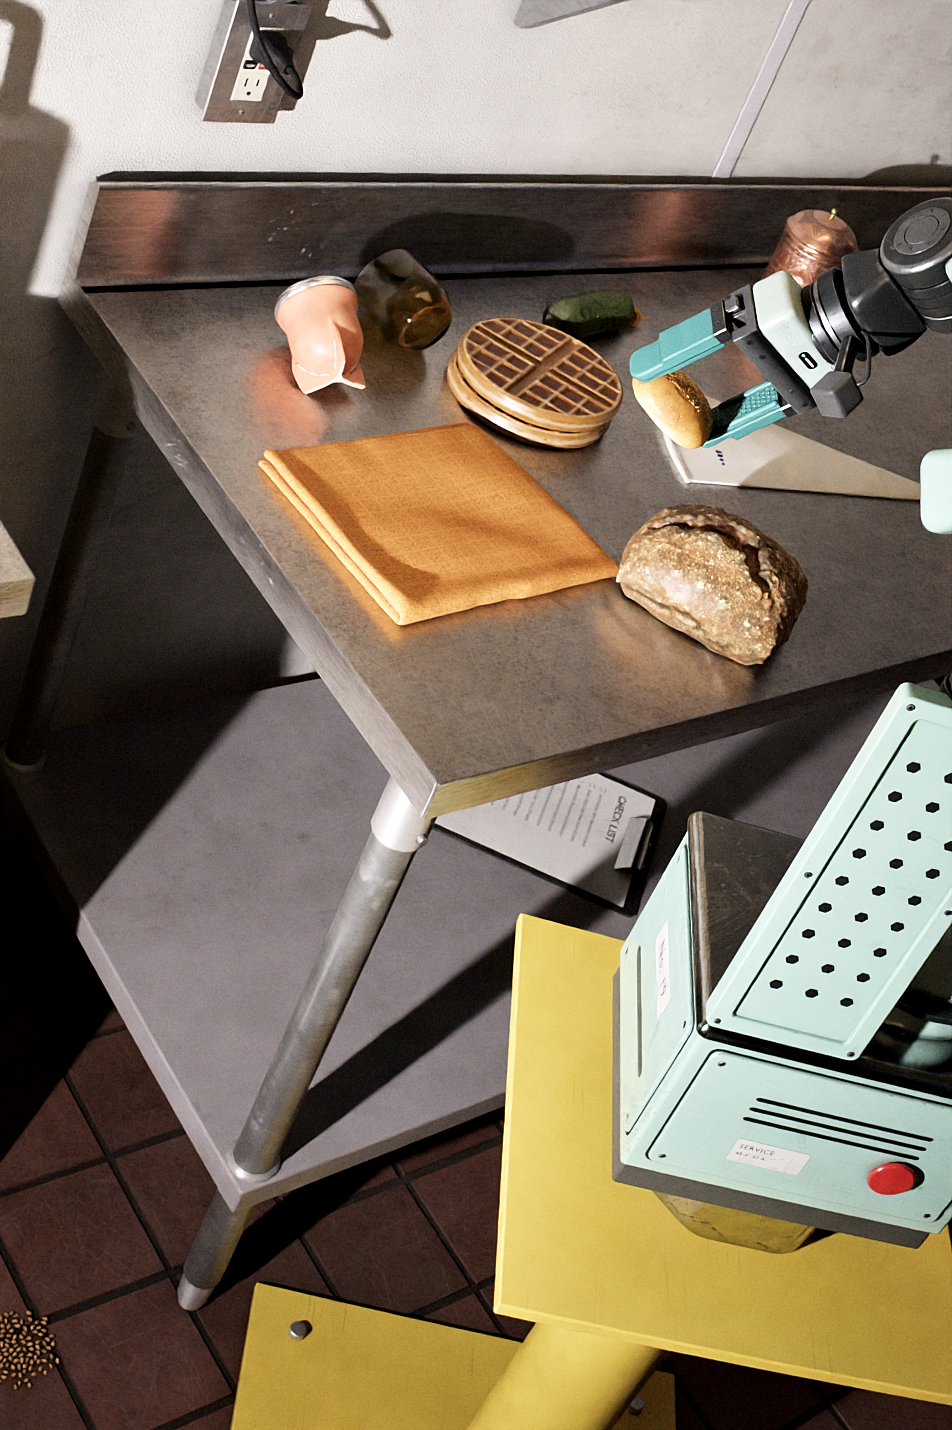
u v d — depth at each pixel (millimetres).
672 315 2204
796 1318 1318
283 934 2019
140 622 2198
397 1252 2028
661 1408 1965
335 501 1627
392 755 1444
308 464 1659
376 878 1548
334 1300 1937
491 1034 2009
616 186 2187
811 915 1159
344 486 1652
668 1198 1358
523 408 1835
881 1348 1321
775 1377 2063
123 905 1968
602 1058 1460
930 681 2904
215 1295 1904
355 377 1795
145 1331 1840
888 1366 1309
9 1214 1891
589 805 2372
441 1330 1952
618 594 1693
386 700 1458
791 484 1967
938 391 2302
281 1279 1948
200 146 1824
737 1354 1275
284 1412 1809
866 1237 1336
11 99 1662
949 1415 2098
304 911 2057
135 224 1793
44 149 1716
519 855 2250
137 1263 1901
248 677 2387
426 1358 1918
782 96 2315
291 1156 1788
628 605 1685
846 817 1113
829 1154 1276
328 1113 1846
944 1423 2087
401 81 1929
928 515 1068
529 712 1510
